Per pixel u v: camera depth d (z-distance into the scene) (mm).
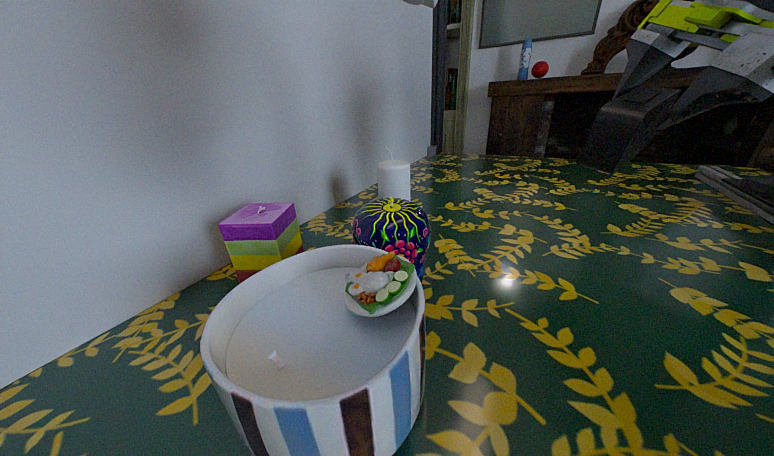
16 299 237
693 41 271
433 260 388
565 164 834
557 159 898
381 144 744
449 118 1614
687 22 277
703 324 262
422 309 173
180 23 306
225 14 345
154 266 324
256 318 205
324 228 505
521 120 1330
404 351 145
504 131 1385
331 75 530
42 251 245
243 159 399
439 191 663
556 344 250
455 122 1596
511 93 1295
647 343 246
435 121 1042
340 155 596
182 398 222
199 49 327
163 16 292
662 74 1030
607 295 305
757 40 213
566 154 1853
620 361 231
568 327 267
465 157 1001
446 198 616
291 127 466
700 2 251
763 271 328
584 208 526
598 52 1133
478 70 1441
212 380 141
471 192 645
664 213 487
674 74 1015
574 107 1727
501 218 504
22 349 245
